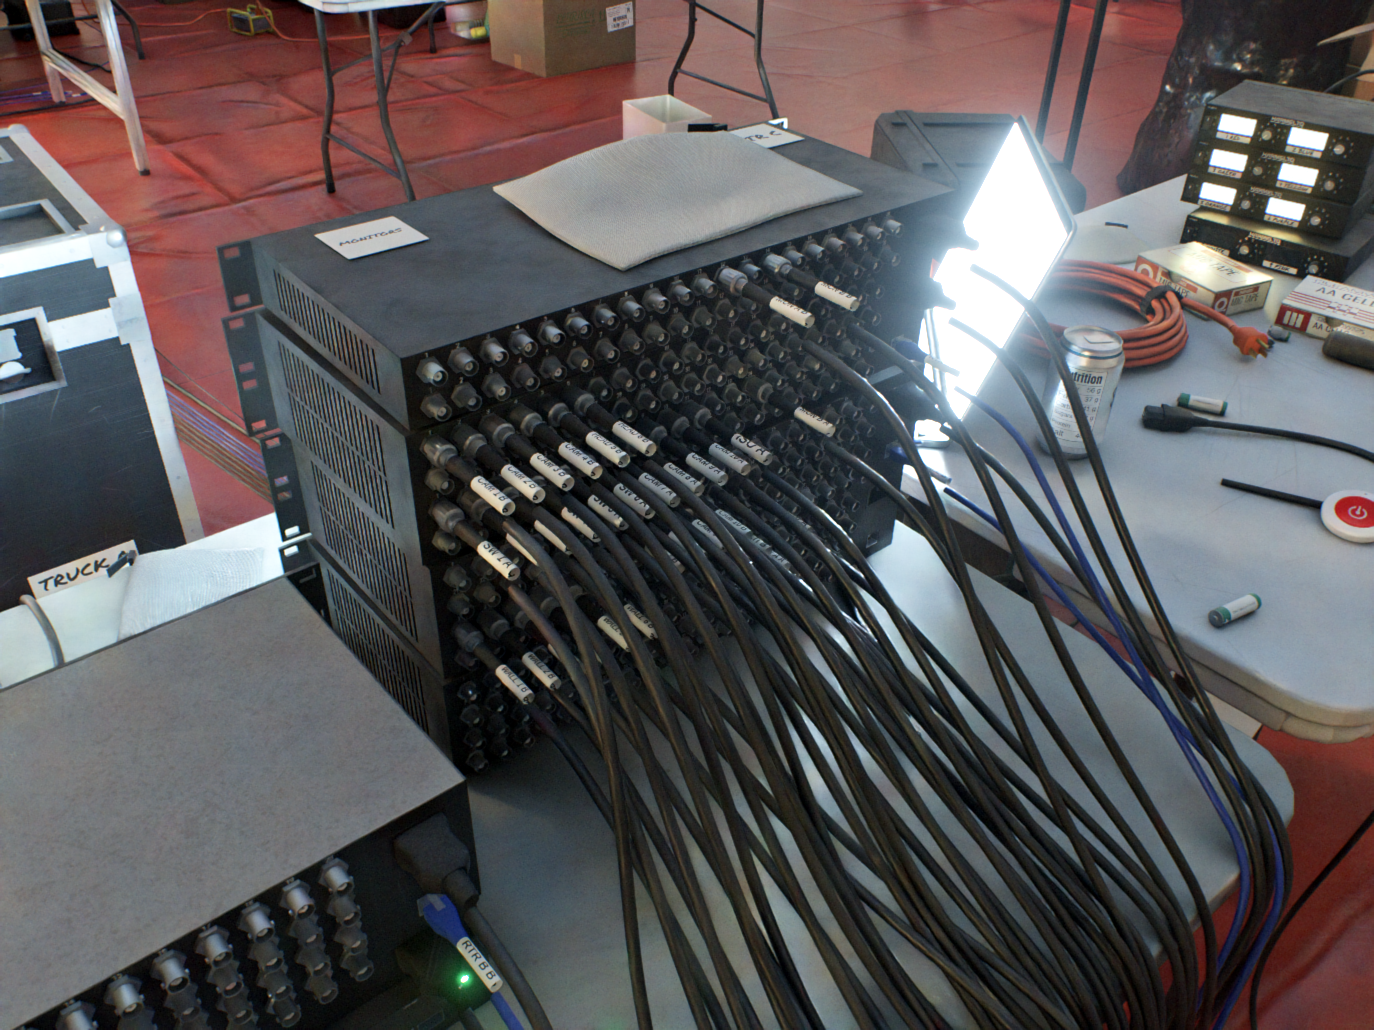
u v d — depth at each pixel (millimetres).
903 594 961
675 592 630
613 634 711
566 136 4350
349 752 560
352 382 670
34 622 909
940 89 5007
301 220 3600
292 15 5934
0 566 1722
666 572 592
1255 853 737
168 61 5144
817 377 835
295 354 713
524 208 753
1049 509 1068
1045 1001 622
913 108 4756
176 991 470
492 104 4678
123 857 506
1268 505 1081
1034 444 1163
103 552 1813
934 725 665
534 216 745
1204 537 1037
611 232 732
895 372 890
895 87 5017
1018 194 1197
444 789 542
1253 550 1022
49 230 1625
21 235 1608
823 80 5086
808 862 601
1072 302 1446
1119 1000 657
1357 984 1492
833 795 631
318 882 510
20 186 1737
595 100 4754
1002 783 678
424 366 603
